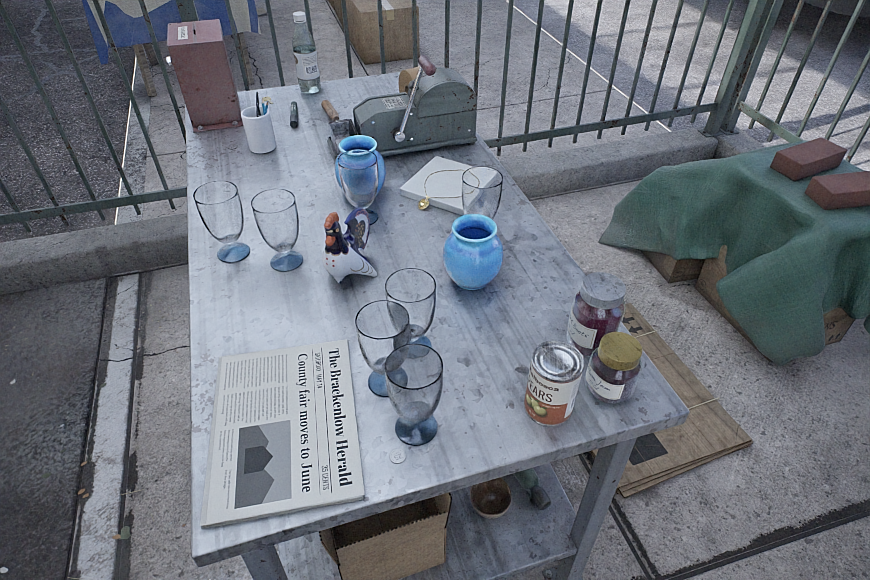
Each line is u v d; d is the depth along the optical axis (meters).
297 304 1.106
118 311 2.198
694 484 1.690
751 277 1.802
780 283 1.758
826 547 1.564
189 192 1.379
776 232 1.842
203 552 0.770
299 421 0.905
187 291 2.278
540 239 1.251
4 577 1.508
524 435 0.897
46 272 2.258
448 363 1.001
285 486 0.826
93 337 2.102
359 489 0.823
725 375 1.979
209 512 0.799
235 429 0.894
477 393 0.955
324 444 0.875
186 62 1.491
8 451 1.769
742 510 1.635
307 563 1.285
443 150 1.524
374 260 1.200
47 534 1.586
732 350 2.060
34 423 1.840
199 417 0.921
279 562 0.983
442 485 0.845
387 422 0.914
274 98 1.742
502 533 1.333
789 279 1.739
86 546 1.563
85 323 2.152
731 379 1.967
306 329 1.059
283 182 1.412
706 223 2.079
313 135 1.581
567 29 2.339
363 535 1.325
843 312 1.959
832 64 2.360
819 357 2.039
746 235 1.923
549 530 1.338
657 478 1.684
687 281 2.323
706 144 2.867
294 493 0.819
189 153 1.509
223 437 0.884
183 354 2.045
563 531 1.337
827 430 1.825
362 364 0.999
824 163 1.850
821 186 1.724
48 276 2.271
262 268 1.181
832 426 1.836
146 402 1.897
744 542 1.571
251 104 1.713
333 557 1.099
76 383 1.953
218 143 1.547
